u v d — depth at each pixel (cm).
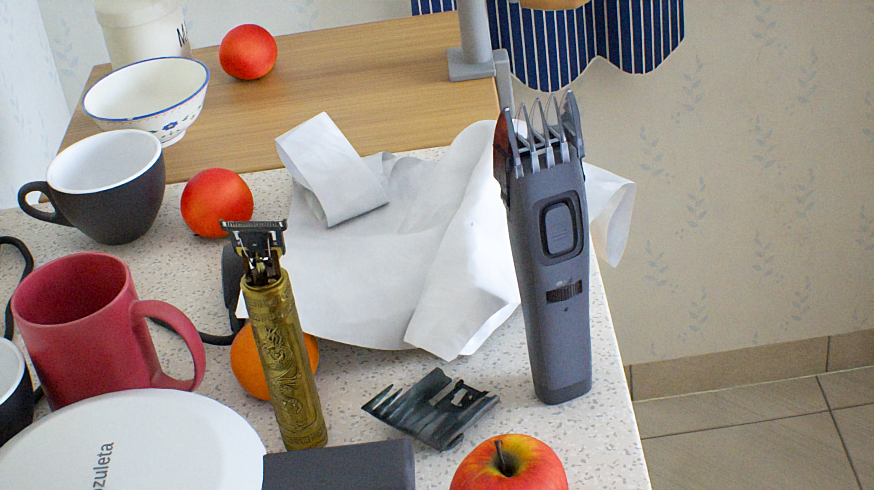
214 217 98.3
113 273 83.8
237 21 171.1
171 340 90.8
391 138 110.4
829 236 194.2
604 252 105.1
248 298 72.6
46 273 83.3
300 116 116.0
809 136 184.1
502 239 85.7
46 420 73.7
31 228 106.4
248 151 112.0
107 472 68.7
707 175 187.3
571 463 75.5
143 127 110.3
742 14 172.9
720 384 209.6
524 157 70.7
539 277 73.8
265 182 107.2
